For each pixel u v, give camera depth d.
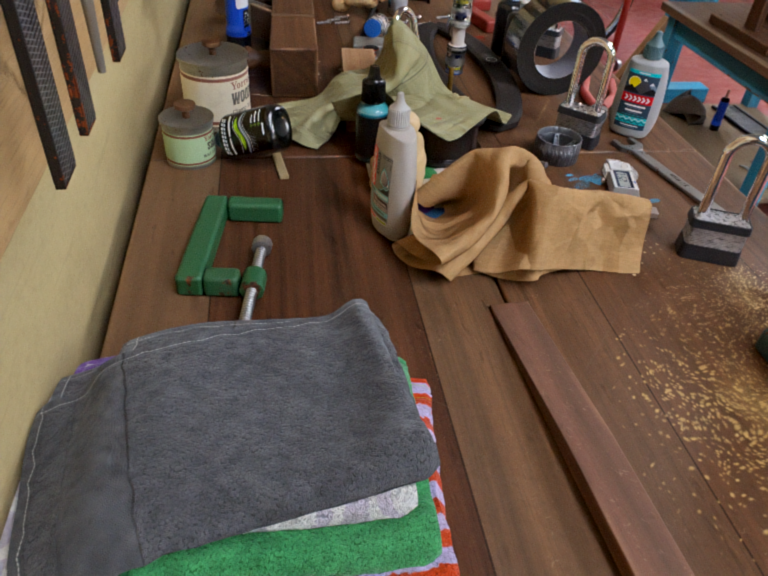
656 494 0.418
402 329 0.524
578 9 0.845
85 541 0.314
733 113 2.649
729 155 0.567
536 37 0.858
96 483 0.332
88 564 0.310
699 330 0.545
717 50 2.241
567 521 0.399
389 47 0.793
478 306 0.552
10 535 0.348
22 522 0.342
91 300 0.540
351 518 0.346
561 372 0.484
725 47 2.138
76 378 0.440
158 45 0.923
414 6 1.203
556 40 1.012
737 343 0.535
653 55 0.765
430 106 0.753
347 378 0.390
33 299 0.414
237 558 0.335
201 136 0.680
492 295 0.564
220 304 0.534
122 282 0.548
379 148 0.575
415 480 0.342
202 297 0.539
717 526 0.403
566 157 0.746
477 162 0.597
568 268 0.586
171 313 0.522
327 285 0.561
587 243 0.593
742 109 2.674
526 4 0.873
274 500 0.327
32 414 0.403
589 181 0.731
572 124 0.787
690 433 0.459
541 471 0.426
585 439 0.431
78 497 0.331
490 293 0.566
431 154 0.721
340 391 0.383
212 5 1.135
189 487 0.329
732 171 2.272
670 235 0.655
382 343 0.404
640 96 0.790
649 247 0.636
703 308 0.568
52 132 0.295
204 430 0.357
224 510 0.322
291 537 0.345
